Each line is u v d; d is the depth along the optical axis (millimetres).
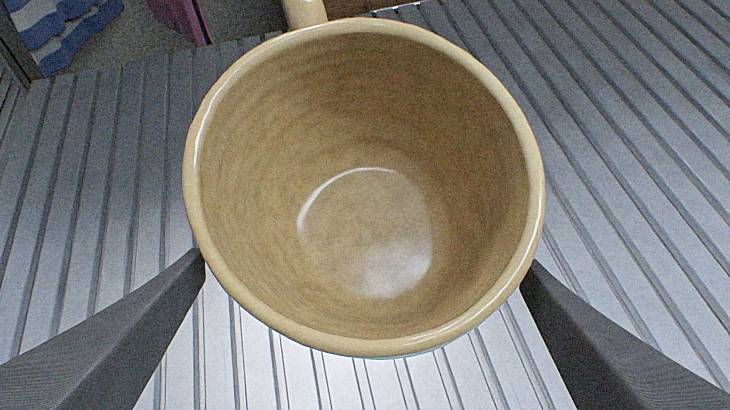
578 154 641
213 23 1628
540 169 143
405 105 186
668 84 705
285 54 158
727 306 502
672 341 486
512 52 781
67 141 746
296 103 180
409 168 208
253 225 181
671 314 515
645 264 542
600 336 110
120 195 669
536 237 138
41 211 665
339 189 209
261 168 186
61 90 826
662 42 775
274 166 192
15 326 562
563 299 128
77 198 683
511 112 148
